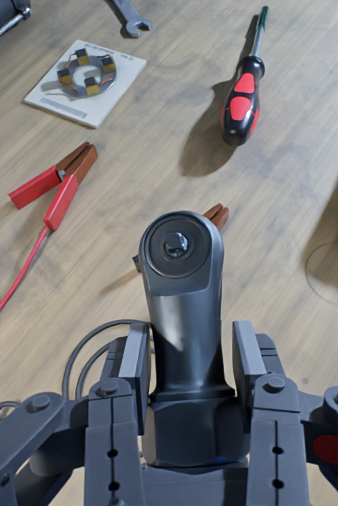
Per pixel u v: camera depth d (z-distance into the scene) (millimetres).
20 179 419
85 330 345
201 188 398
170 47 488
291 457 96
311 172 397
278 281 351
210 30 496
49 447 121
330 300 341
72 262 374
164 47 489
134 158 420
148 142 428
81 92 458
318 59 462
